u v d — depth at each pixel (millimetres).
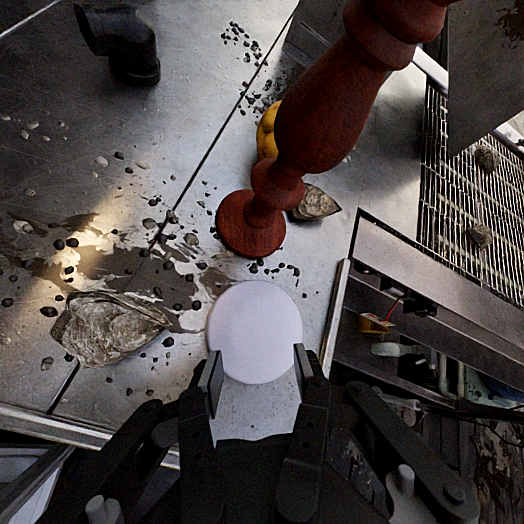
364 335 1113
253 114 307
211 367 145
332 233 297
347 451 1147
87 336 154
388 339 1158
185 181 244
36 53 225
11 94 207
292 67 366
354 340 1085
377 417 101
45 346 167
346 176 338
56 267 182
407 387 1121
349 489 78
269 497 77
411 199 383
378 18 86
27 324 167
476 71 344
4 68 211
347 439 1166
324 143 125
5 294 167
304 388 133
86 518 77
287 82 350
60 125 214
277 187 178
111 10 208
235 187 264
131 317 153
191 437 93
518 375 583
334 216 307
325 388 120
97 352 157
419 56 559
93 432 157
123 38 218
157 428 112
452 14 305
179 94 273
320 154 131
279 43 372
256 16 370
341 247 296
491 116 383
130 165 227
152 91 261
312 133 123
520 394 1102
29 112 208
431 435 1352
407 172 401
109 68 249
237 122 293
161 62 277
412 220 368
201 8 329
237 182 267
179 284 212
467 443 1430
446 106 593
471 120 396
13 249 176
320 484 77
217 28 329
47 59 228
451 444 1385
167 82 271
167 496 79
